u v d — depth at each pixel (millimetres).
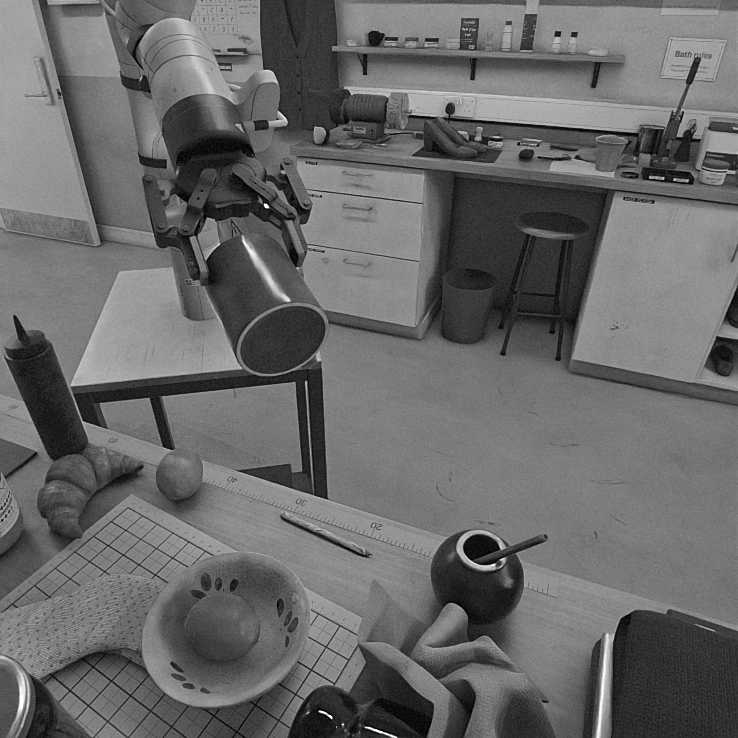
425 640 459
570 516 1804
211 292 455
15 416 805
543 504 1848
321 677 491
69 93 3385
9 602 549
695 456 2047
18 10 3030
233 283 432
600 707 430
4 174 3765
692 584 1585
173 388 899
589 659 508
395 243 2454
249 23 2736
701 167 1933
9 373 2487
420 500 1862
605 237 2101
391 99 2323
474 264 2974
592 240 2674
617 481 1938
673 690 394
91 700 471
